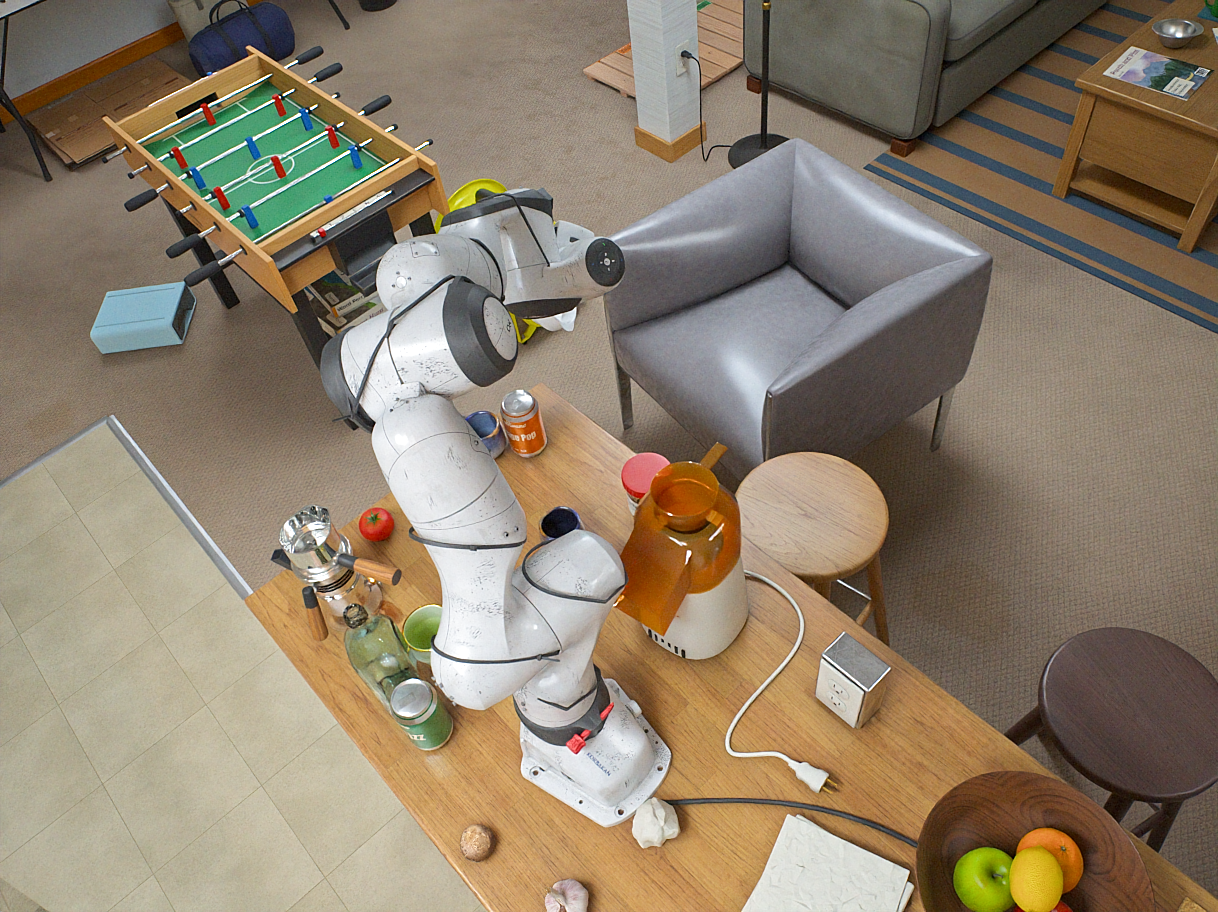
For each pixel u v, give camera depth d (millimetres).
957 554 2530
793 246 2555
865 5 3310
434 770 1337
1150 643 1632
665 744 1325
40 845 2292
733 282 2543
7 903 2212
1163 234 3208
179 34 4893
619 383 2757
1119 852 1122
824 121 3831
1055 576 2458
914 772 1264
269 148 2921
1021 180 3463
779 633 1412
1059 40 4021
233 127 3024
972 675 2316
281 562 1416
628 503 1590
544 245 1319
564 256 1360
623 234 2377
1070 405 2801
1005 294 3115
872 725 1310
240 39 4425
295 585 1558
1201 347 2886
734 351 2398
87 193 4087
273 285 2497
